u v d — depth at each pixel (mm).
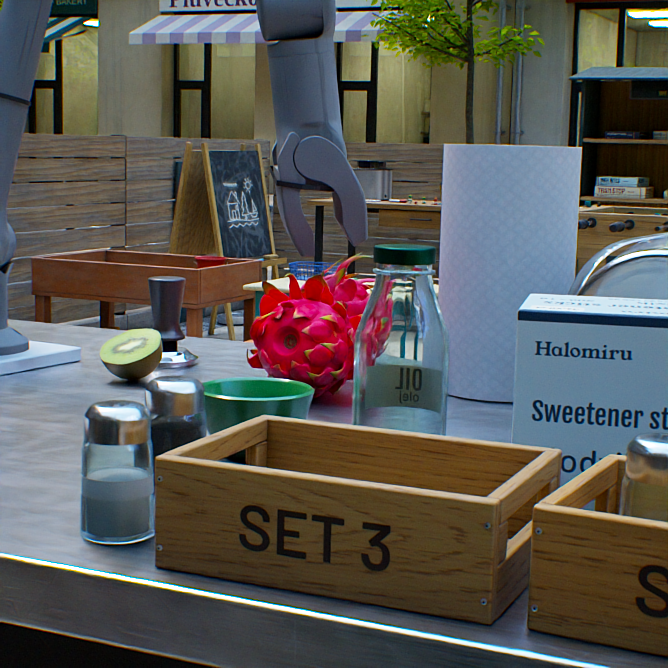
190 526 680
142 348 1217
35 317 6175
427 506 625
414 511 628
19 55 1243
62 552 715
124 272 5923
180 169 7876
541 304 825
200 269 5784
